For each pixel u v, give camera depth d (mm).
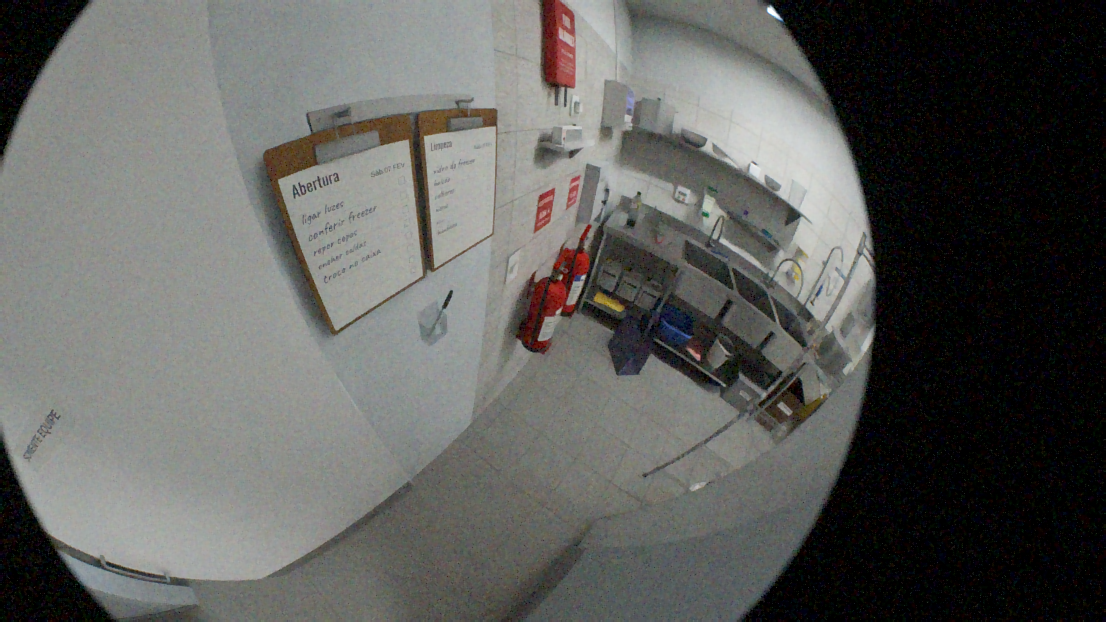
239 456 357
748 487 185
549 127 667
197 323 240
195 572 319
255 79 194
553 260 1227
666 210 1587
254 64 182
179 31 78
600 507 1019
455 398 1112
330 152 291
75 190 72
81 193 80
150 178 141
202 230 208
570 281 1225
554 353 1920
